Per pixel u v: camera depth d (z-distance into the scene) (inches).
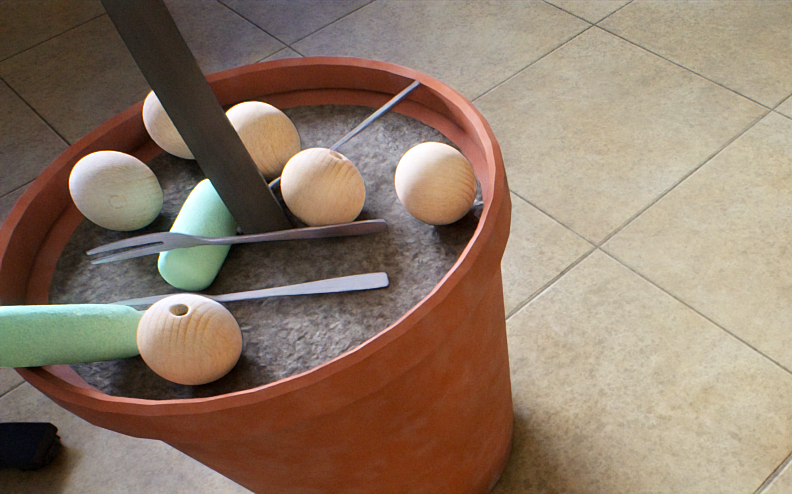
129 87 41.67
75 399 14.62
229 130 16.16
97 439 28.50
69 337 14.99
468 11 44.14
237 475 18.77
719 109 37.65
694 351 29.26
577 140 36.90
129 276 18.02
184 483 27.20
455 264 17.63
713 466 26.39
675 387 28.36
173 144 19.21
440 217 17.45
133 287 17.80
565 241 33.03
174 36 14.47
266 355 16.41
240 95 21.14
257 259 18.10
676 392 28.23
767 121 36.91
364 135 20.58
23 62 43.73
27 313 14.58
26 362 14.70
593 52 41.06
